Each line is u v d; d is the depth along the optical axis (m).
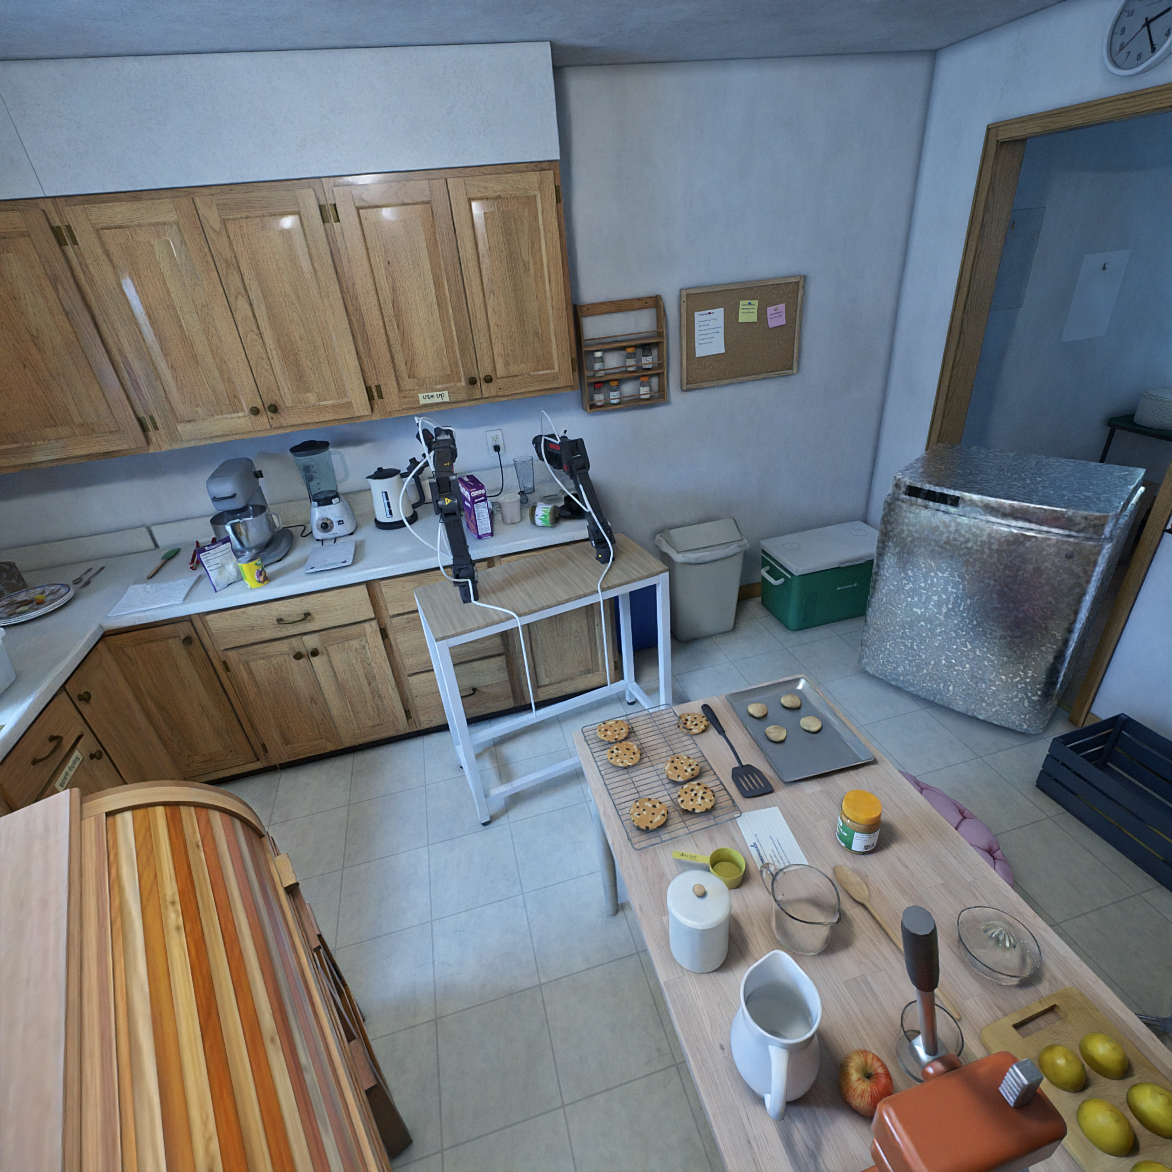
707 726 1.622
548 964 1.858
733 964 1.094
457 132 1.959
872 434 3.286
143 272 1.920
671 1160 1.442
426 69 1.868
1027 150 2.798
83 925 0.910
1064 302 3.219
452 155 1.983
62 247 1.858
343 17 1.575
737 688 2.890
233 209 1.906
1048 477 2.298
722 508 3.254
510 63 1.914
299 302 2.064
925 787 1.797
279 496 2.643
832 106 2.505
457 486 1.837
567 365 2.387
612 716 2.795
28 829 1.051
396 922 2.018
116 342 1.999
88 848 1.035
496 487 2.855
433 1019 1.752
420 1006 1.785
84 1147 0.675
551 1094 1.574
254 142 1.842
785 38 2.135
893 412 3.160
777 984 0.926
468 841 2.270
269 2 1.445
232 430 2.188
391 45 1.817
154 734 2.338
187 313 1.998
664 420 2.942
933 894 1.174
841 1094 0.919
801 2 1.795
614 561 2.238
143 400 2.093
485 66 1.901
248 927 1.009
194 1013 0.831
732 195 2.562
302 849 2.303
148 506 2.528
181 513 2.573
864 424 3.244
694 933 1.025
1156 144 2.947
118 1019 0.804
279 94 1.808
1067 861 2.002
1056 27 2.067
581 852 2.188
